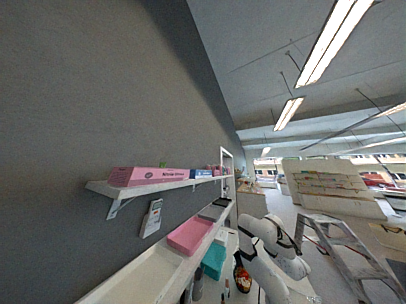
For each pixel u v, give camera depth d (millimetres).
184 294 389
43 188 201
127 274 271
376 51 1523
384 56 1585
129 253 313
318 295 877
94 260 247
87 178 257
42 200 199
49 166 211
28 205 186
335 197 2816
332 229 1931
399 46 1457
